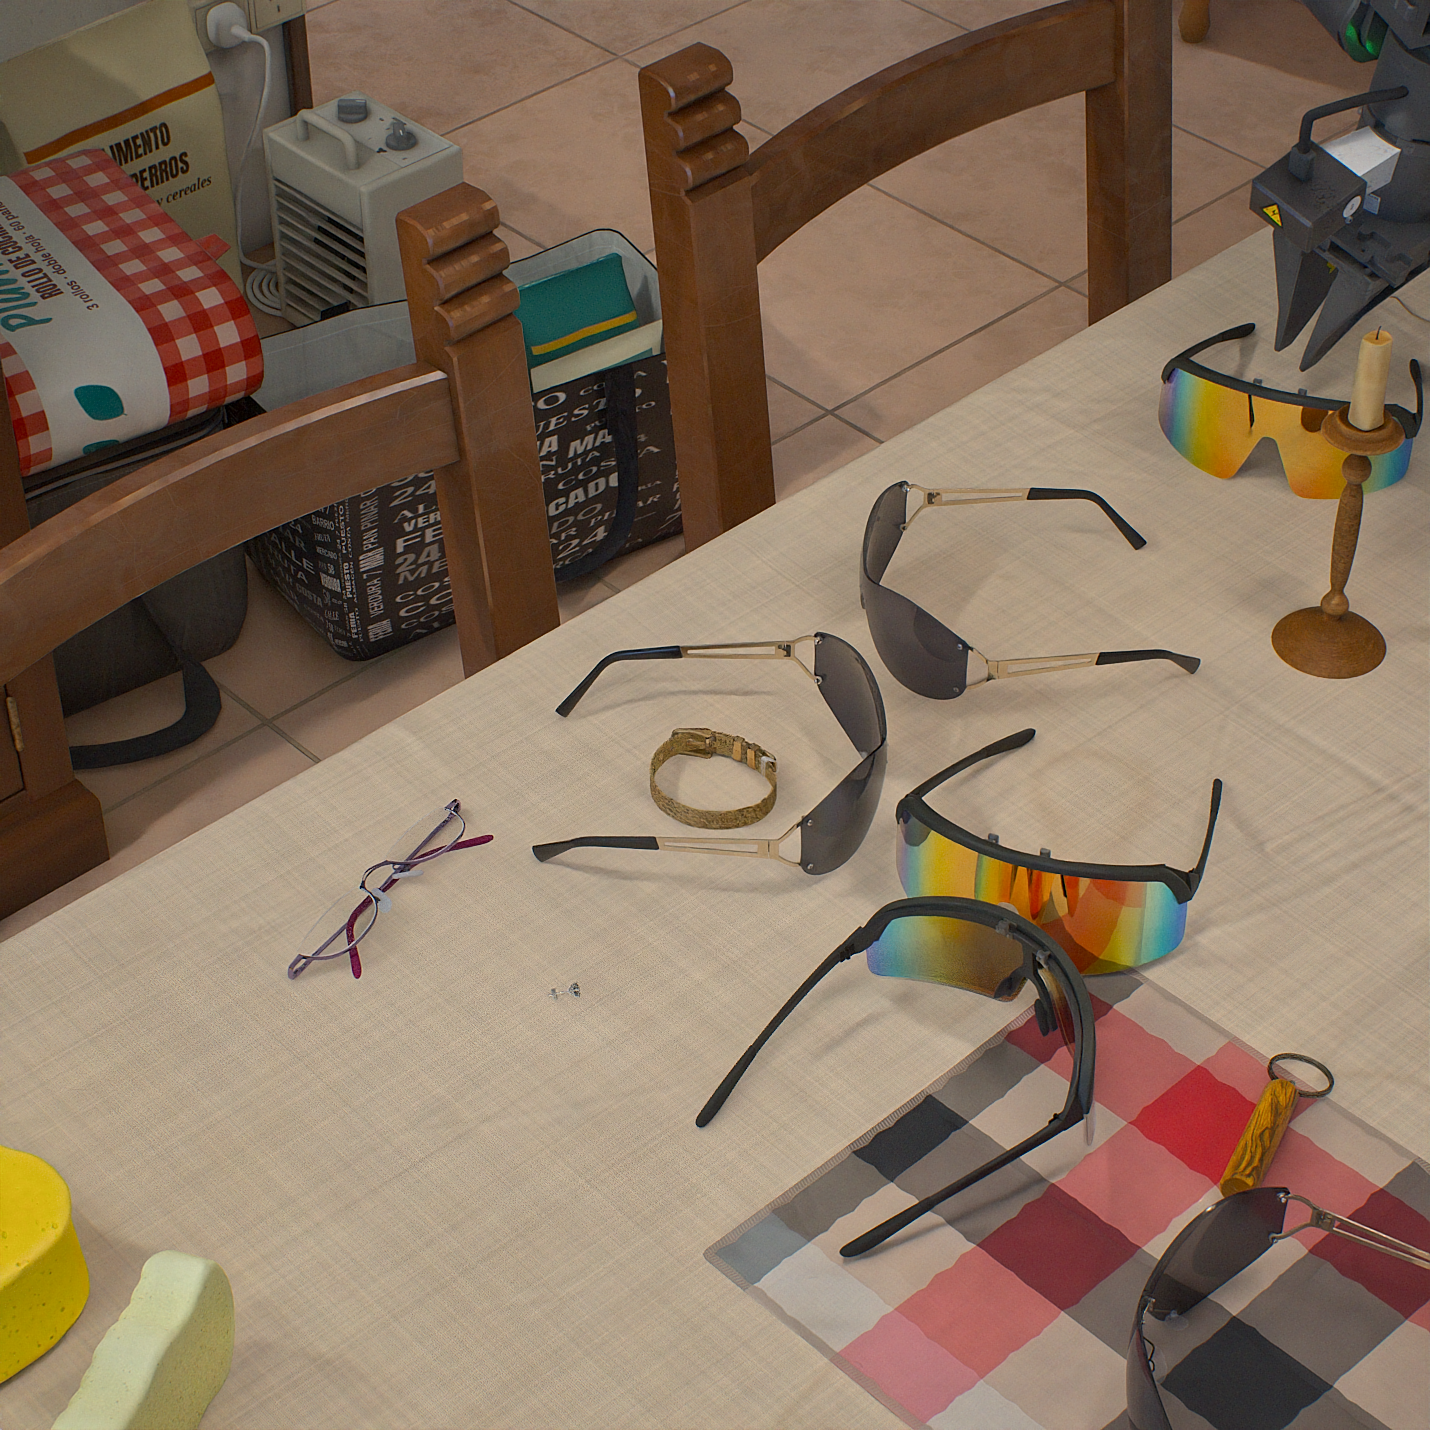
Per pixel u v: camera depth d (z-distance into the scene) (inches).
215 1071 54.11
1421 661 62.89
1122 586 64.83
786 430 121.99
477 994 55.57
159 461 61.17
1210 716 61.55
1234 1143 52.72
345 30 148.15
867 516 66.68
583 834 58.88
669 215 68.57
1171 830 58.94
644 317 117.35
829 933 56.78
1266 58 145.84
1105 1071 54.04
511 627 67.39
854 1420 48.30
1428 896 57.50
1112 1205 51.66
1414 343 72.01
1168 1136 52.85
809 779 60.10
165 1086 53.83
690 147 67.74
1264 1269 50.58
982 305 129.05
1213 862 58.24
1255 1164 50.84
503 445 65.12
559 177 137.28
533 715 61.55
